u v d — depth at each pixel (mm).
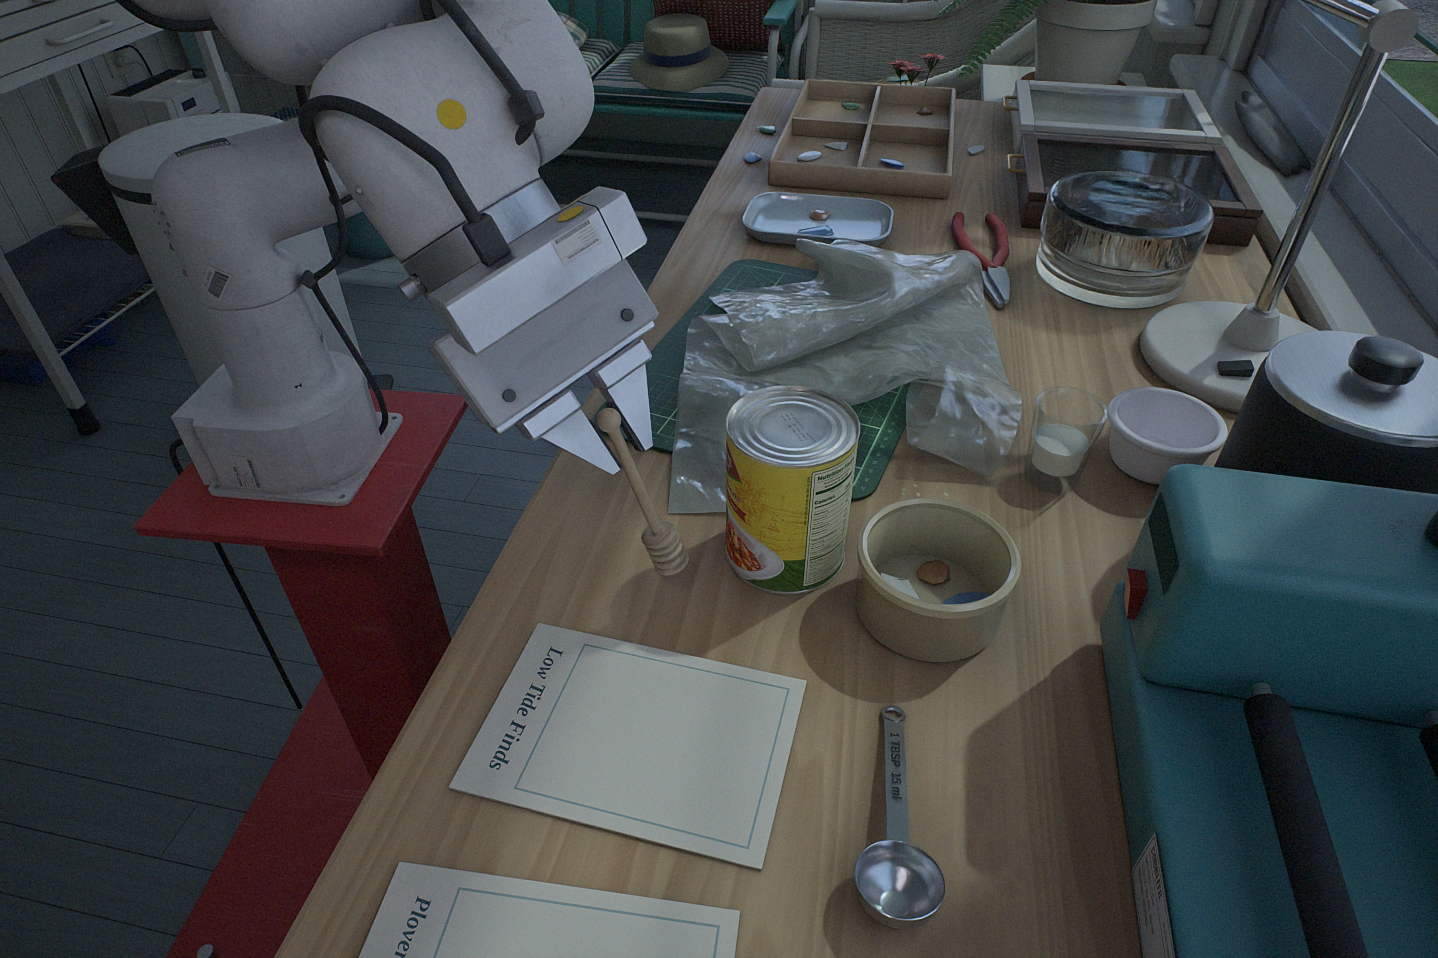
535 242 367
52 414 1945
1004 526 594
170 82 2404
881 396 702
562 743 468
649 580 559
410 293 417
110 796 1258
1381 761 404
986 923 400
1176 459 595
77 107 2369
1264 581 379
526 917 401
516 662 511
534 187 411
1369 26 571
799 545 522
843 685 498
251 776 1281
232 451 754
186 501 782
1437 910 354
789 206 967
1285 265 675
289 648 1455
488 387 423
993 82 1487
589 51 2599
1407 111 872
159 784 1272
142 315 2263
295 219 684
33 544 1641
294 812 1225
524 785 450
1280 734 384
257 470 764
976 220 949
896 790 436
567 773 455
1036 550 577
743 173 1048
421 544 961
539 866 421
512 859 423
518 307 368
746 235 924
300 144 674
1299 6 1163
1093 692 493
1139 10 1260
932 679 501
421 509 1707
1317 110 1065
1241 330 711
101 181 1509
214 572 1585
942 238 917
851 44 2203
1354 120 606
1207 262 874
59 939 1112
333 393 772
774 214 953
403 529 915
